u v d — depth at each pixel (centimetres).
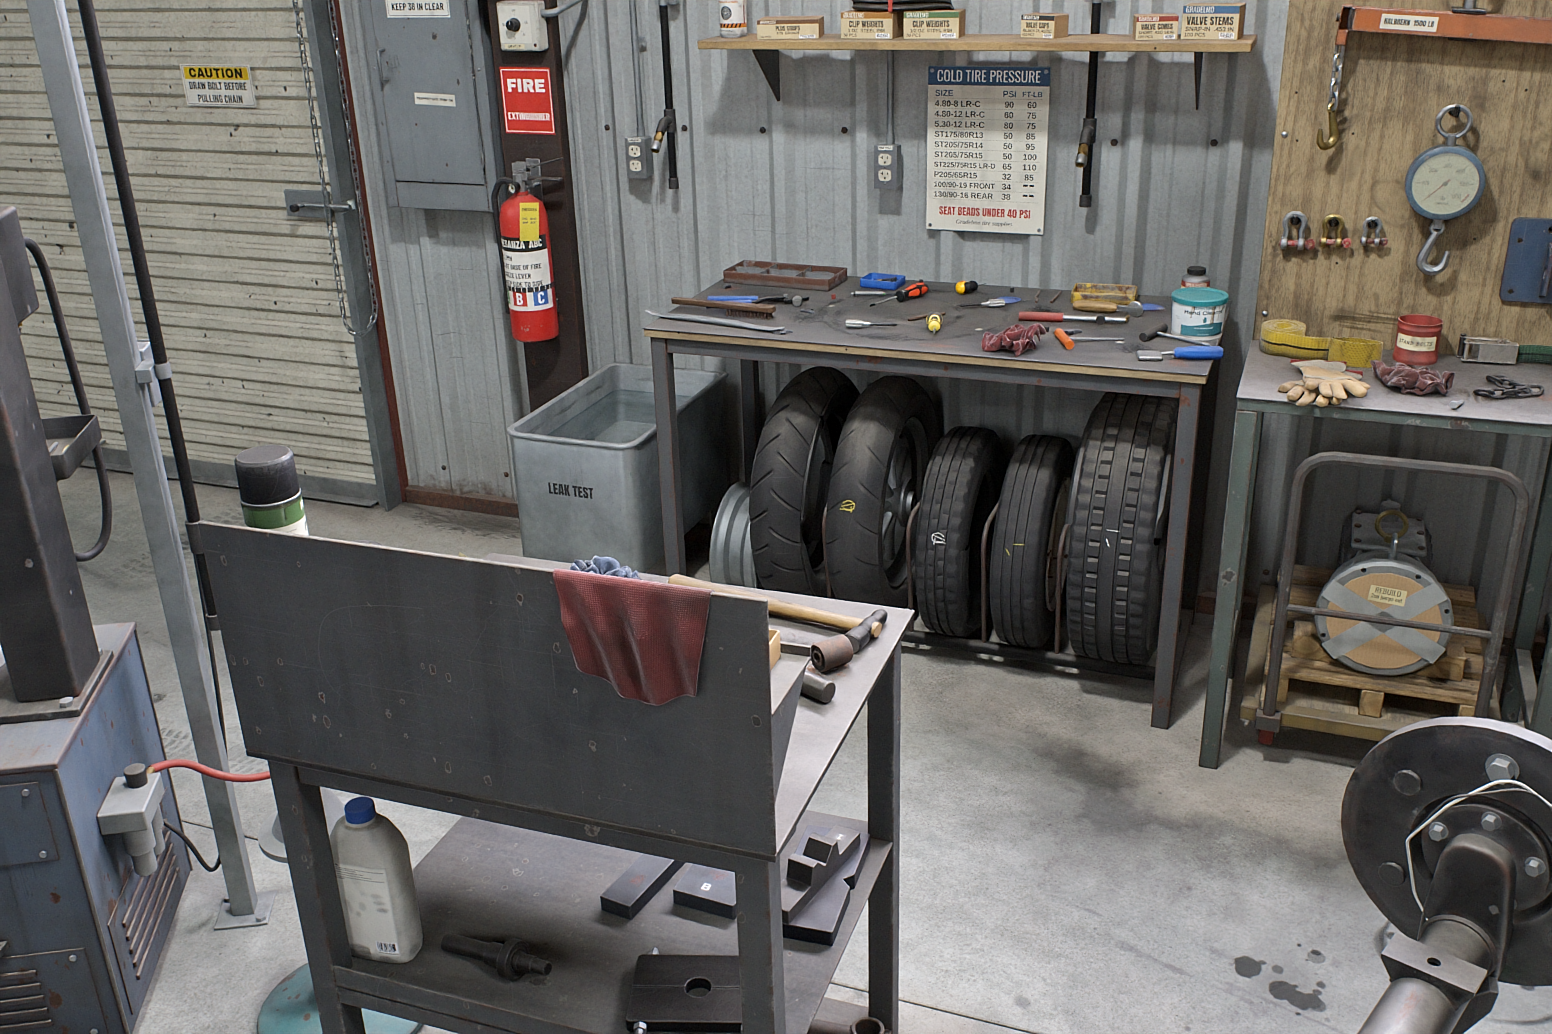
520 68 369.2
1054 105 341.0
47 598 222.1
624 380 408.1
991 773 310.0
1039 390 369.4
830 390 349.1
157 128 437.3
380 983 180.6
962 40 321.0
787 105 365.2
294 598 157.4
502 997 180.6
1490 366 287.1
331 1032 187.9
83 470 498.5
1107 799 299.8
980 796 302.2
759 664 139.1
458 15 376.8
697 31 365.3
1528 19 262.6
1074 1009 244.0
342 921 183.5
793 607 194.8
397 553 149.7
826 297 352.7
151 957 250.4
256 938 267.6
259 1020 244.2
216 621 249.4
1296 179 293.3
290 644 160.4
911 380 352.7
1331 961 252.8
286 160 424.0
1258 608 347.0
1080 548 309.7
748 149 375.4
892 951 215.8
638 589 140.1
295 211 418.5
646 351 408.9
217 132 429.5
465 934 191.9
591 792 153.3
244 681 165.4
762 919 153.8
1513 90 273.0
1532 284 283.5
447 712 156.1
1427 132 281.1
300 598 157.1
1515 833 163.4
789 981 181.7
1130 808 296.6
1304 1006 242.9
